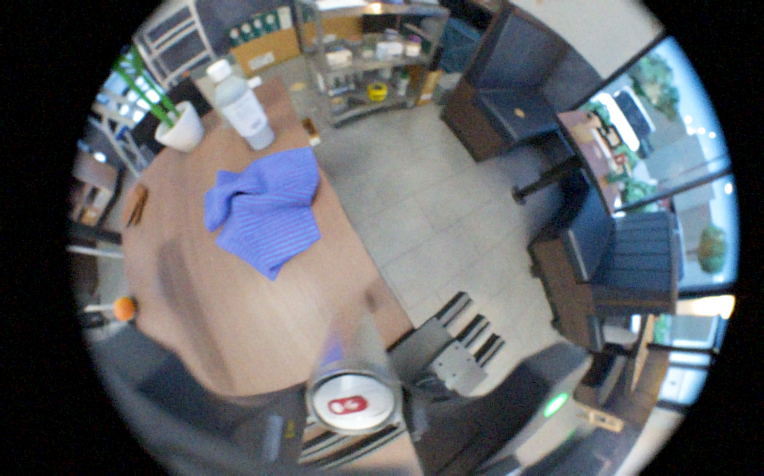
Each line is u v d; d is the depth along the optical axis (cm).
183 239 24.0
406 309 104.9
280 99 34.6
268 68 119.0
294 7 75.7
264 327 25.8
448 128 137.9
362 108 105.7
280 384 23.9
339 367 7.7
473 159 135.4
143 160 62.9
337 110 101.7
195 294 23.0
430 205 120.3
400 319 31.2
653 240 56.3
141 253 18.8
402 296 106.0
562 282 104.9
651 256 51.7
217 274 25.3
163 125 17.4
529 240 133.1
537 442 97.3
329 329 13.9
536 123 101.3
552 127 108.1
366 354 9.2
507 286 121.0
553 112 116.2
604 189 59.8
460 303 30.7
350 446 22.7
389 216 113.5
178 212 24.4
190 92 26.4
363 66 73.3
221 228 27.0
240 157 30.2
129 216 16.2
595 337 83.3
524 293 123.2
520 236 131.6
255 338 24.9
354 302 30.2
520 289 123.0
